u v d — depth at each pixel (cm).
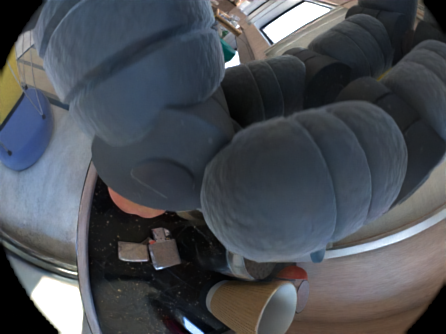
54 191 42.0
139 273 12.2
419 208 14.2
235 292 14.4
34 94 25.8
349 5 32.0
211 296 15.6
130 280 10.9
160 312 10.7
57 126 50.5
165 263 14.3
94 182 11.9
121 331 5.3
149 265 13.6
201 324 12.7
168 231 16.9
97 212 11.9
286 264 32.5
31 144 26.9
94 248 9.7
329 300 22.9
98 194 12.7
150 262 13.9
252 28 118.5
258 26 124.5
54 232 33.3
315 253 19.0
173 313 11.6
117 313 6.9
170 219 18.6
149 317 9.2
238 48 74.4
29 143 25.3
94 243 10.0
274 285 13.1
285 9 101.2
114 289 8.8
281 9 102.0
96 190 12.7
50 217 34.6
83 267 6.8
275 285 13.0
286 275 24.8
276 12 106.4
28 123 24.1
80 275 6.0
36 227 23.4
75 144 60.7
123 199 10.7
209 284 17.6
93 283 7.3
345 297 20.2
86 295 5.1
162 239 15.6
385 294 11.7
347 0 32.5
